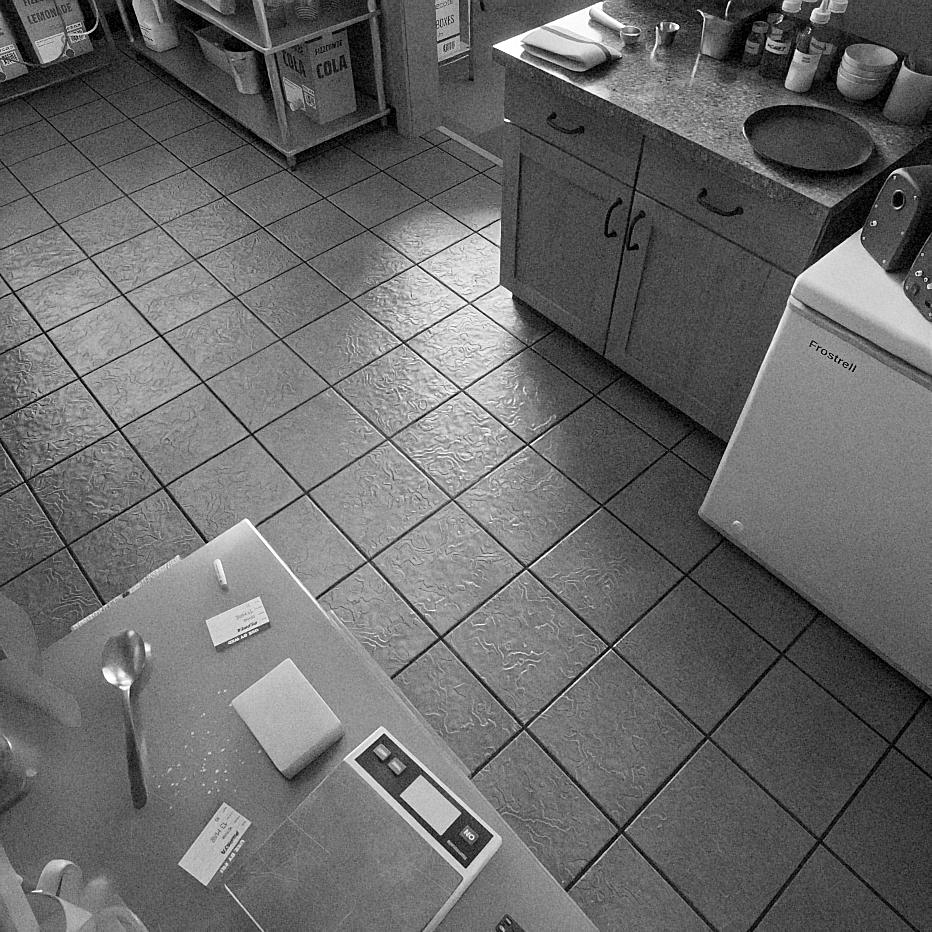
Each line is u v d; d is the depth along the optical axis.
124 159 3.282
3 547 2.049
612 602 1.924
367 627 1.891
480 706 1.762
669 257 1.901
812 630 1.867
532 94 1.941
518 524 2.075
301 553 2.026
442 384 2.407
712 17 1.773
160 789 0.851
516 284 2.470
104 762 0.870
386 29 3.063
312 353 2.504
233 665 0.943
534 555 2.013
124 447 2.264
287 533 2.066
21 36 3.690
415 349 2.509
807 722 1.726
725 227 1.709
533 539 2.044
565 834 1.588
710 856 1.557
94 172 3.222
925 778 1.644
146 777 0.859
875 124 1.648
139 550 2.038
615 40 1.920
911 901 1.497
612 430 2.280
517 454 2.227
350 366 2.463
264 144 3.339
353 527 2.076
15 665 0.577
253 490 2.158
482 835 0.792
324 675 0.933
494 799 1.634
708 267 1.822
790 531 1.790
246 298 2.683
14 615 0.687
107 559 2.022
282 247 2.866
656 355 2.145
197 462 2.224
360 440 2.268
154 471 2.206
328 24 2.899
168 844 0.815
